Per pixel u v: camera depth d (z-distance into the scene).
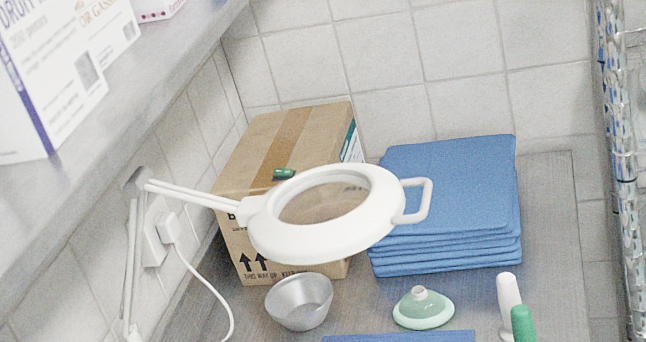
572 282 1.306
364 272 1.456
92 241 1.184
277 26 1.649
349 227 0.942
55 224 0.654
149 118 0.811
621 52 1.091
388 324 1.323
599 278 1.805
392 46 1.622
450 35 1.587
